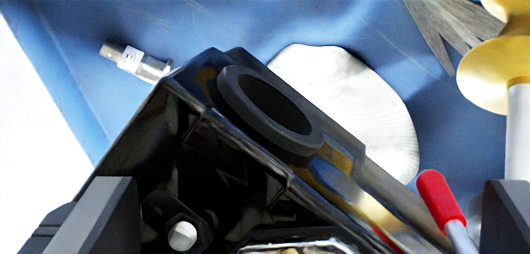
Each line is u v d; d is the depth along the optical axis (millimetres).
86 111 700
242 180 152
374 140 630
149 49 625
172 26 598
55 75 644
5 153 2669
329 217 150
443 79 587
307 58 583
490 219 146
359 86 606
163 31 604
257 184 151
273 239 150
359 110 630
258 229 153
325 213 150
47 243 133
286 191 150
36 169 2717
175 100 151
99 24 612
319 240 146
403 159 627
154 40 615
